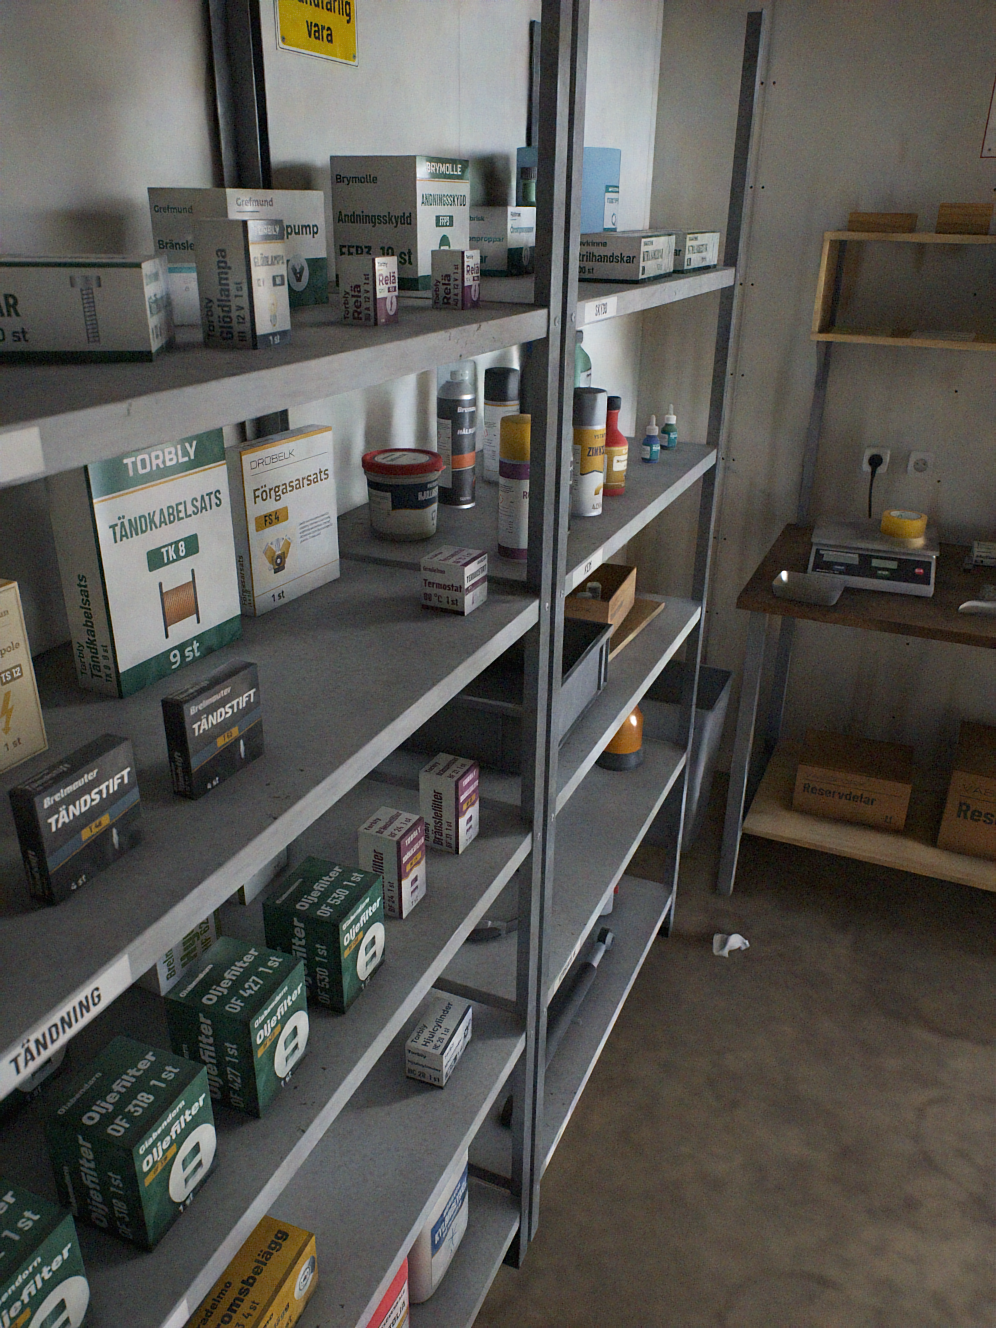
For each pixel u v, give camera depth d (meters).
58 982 0.675
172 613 1.096
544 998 1.703
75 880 0.760
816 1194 2.026
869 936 2.746
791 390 2.982
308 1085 1.058
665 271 1.719
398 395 1.824
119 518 1.003
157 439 0.646
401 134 1.681
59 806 0.732
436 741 1.680
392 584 1.385
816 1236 1.943
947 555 2.847
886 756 2.910
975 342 2.511
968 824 2.717
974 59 2.523
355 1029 1.131
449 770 1.415
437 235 1.404
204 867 0.793
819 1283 1.858
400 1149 1.440
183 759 0.866
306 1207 1.355
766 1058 2.347
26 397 0.617
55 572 1.177
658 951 2.678
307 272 1.165
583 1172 2.063
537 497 1.324
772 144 2.767
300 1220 1.338
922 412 2.864
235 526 1.230
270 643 1.195
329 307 1.162
